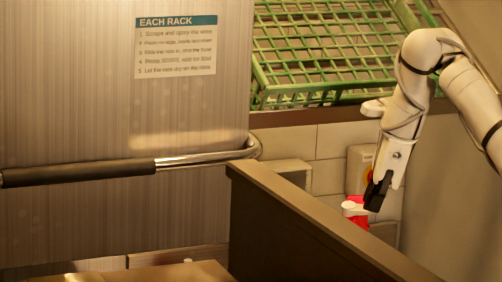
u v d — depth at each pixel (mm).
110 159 1960
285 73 2438
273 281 771
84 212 1966
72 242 1972
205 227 2080
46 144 1901
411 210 3097
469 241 2868
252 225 793
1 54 1824
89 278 754
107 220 1990
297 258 736
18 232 1923
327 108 2354
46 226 1943
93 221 1979
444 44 2002
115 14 1890
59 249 1965
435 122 2959
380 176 2116
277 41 2826
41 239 1945
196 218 2067
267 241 774
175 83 1973
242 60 2017
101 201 1975
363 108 2116
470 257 2869
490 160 1929
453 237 2929
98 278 755
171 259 2841
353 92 2965
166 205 2032
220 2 1967
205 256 2882
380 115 2120
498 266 2767
